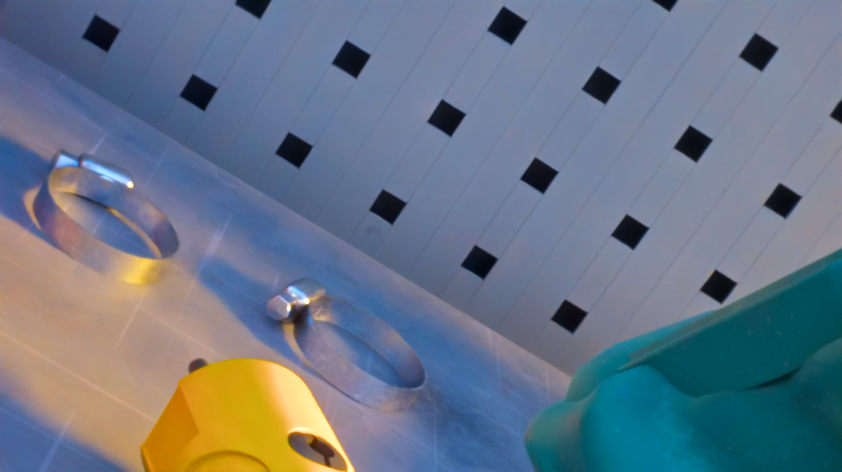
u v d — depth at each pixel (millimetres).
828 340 108
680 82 550
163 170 532
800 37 544
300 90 555
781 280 114
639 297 577
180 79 554
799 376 112
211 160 564
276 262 521
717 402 120
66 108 529
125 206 478
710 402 121
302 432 329
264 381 342
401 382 496
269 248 527
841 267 106
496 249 572
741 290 575
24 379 373
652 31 545
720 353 119
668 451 124
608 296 577
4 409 358
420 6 544
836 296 106
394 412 475
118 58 552
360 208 568
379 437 455
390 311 541
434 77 552
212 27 548
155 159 536
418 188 565
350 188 566
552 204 566
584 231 569
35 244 434
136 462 371
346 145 561
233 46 550
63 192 473
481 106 555
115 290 438
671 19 543
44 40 551
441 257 574
